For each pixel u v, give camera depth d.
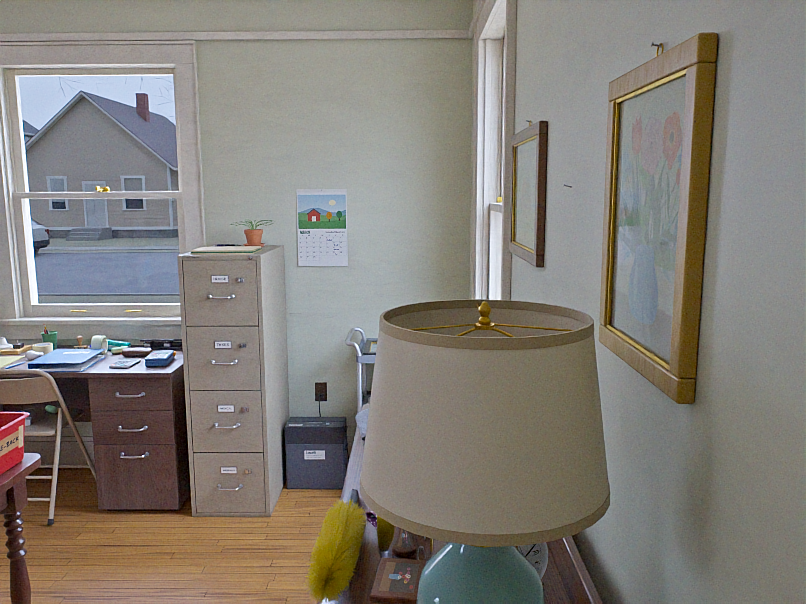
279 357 3.631
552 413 0.757
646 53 0.959
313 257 3.811
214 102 3.691
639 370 0.926
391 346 0.812
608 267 1.081
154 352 3.494
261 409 3.302
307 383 3.935
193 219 3.773
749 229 0.669
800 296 0.582
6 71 3.767
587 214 1.280
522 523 0.749
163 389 3.312
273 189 3.761
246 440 3.327
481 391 0.745
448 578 0.888
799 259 0.583
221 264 3.190
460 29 3.595
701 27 0.778
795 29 0.588
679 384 0.793
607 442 1.154
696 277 0.773
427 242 3.797
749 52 0.668
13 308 3.867
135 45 3.630
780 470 0.614
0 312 3.871
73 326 3.881
